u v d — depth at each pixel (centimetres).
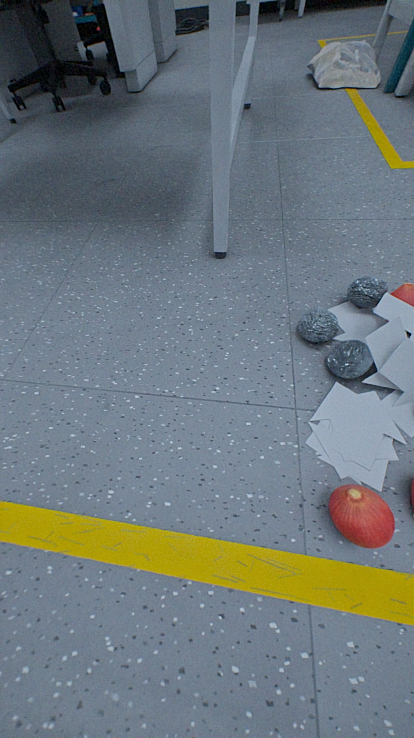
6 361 50.7
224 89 35.6
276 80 139.4
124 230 72.4
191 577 30.5
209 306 53.9
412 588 28.4
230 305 53.5
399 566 29.5
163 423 41.1
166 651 27.4
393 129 93.0
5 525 35.2
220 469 36.7
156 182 86.6
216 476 36.2
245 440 38.5
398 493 33.3
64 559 32.6
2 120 143.6
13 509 36.1
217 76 34.6
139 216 75.7
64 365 48.9
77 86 172.3
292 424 39.2
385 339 37.4
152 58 163.3
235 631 27.8
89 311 56.2
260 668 26.2
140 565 31.5
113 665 27.2
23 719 25.8
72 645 28.3
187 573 30.7
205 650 27.2
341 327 47.9
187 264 61.9
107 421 42.1
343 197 71.8
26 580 31.8
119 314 54.9
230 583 29.9
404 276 53.7
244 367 45.3
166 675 26.5
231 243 64.9
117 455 39.0
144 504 35.1
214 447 38.4
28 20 180.8
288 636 27.3
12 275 65.6
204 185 82.5
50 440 41.2
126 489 36.3
